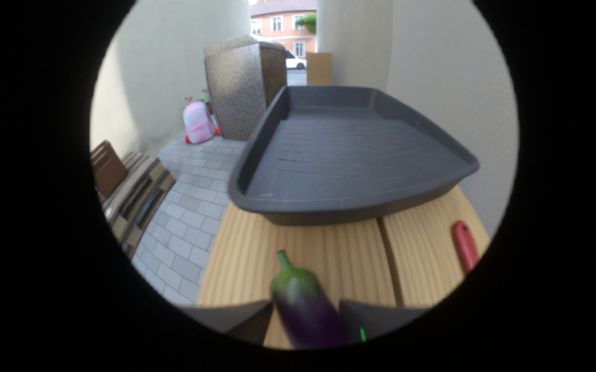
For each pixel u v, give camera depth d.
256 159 0.122
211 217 0.599
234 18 2.413
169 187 0.690
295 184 0.096
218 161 1.034
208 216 0.600
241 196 0.071
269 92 1.124
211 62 0.872
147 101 0.879
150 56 0.763
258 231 0.105
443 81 0.181
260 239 0.098
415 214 0.104
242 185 0.089
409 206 0.101
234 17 2.398
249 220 0.114
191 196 0.696
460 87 0.138
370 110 0.359
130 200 0.369
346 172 0.107
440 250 0.058
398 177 0.094
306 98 0.361
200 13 1.323
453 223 0.075
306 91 0.353
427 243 0.071
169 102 1.248
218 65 0.885
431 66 0.206
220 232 0.097
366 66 0.594
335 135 0.175
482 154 0.096
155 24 0.632
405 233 0.089
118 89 0.445
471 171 0.065
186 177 0.836
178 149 1.159
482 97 0.091
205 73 0.936
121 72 0.431
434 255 0.058
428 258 0.058
